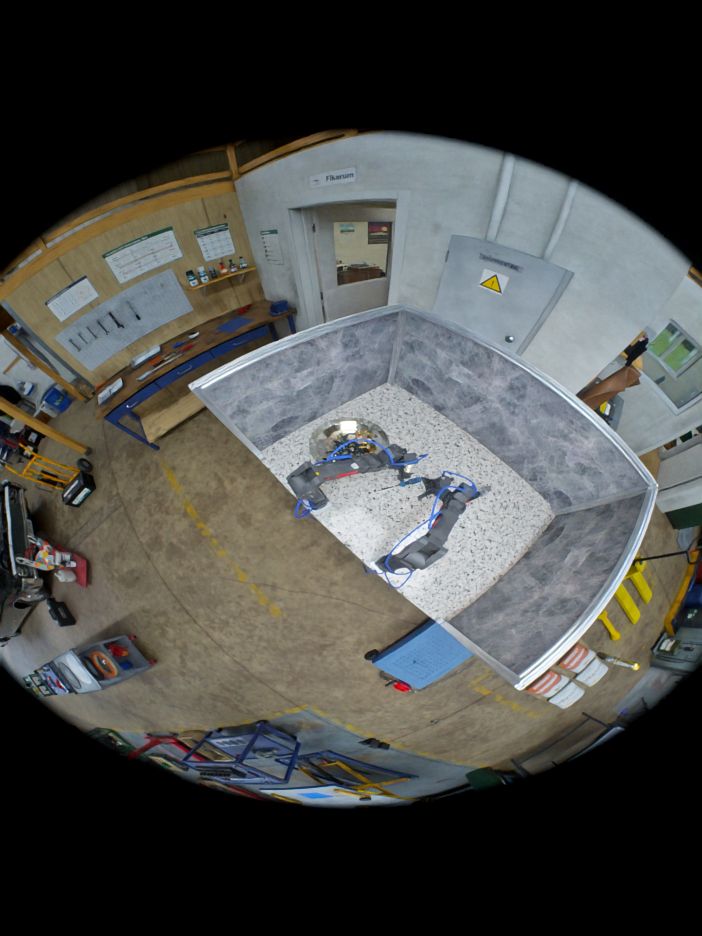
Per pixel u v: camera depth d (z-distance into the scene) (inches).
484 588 35.36
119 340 51.11
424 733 33.52
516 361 25.89
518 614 22.49
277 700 44.12
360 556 38.90
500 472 44.73
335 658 53.80
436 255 24.62
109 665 28.66
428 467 45.46
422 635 51.34
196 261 42.76
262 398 34.86
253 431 40.49
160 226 20.66
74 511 72.96
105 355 51.45
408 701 43.91
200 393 25.37
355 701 44.81
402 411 50.97
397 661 47.85
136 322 50.48
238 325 65.86
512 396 32.36
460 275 22.62
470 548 38.76
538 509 41.13
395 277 34.57
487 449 46.94
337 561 68.12
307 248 41.46
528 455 38.49
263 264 54.83
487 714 35.56
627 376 21.08
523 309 21.11
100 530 69.94
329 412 51.08
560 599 19.03
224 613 59.84
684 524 51.57
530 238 11.87
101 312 36.65
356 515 41.92
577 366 24.96
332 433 46.84
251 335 70.02
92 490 76.85
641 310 9.47
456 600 34.78
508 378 30.32
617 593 50.80
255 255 51.64
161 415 84.25
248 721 36.59
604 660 33.65
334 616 60.58
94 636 46.21
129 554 66.61
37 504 73.33
